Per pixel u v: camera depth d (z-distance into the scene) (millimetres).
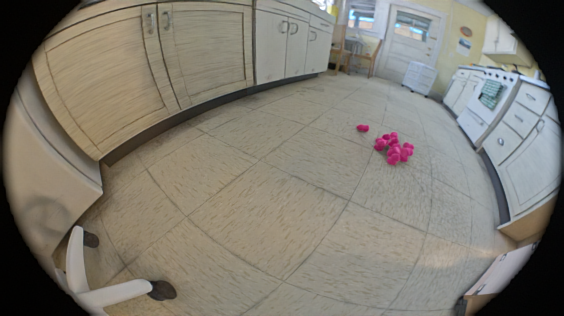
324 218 344
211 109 774
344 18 1545
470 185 385
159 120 508
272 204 374
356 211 356
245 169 461
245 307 148
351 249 273
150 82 369
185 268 211
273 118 701
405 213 337
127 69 260
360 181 435
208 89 608
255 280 213
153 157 480
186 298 138
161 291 113
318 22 750
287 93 986
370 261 240
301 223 334
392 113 868
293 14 559
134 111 384
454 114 1141
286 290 194
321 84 1247
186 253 244
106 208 277
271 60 757
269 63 764
